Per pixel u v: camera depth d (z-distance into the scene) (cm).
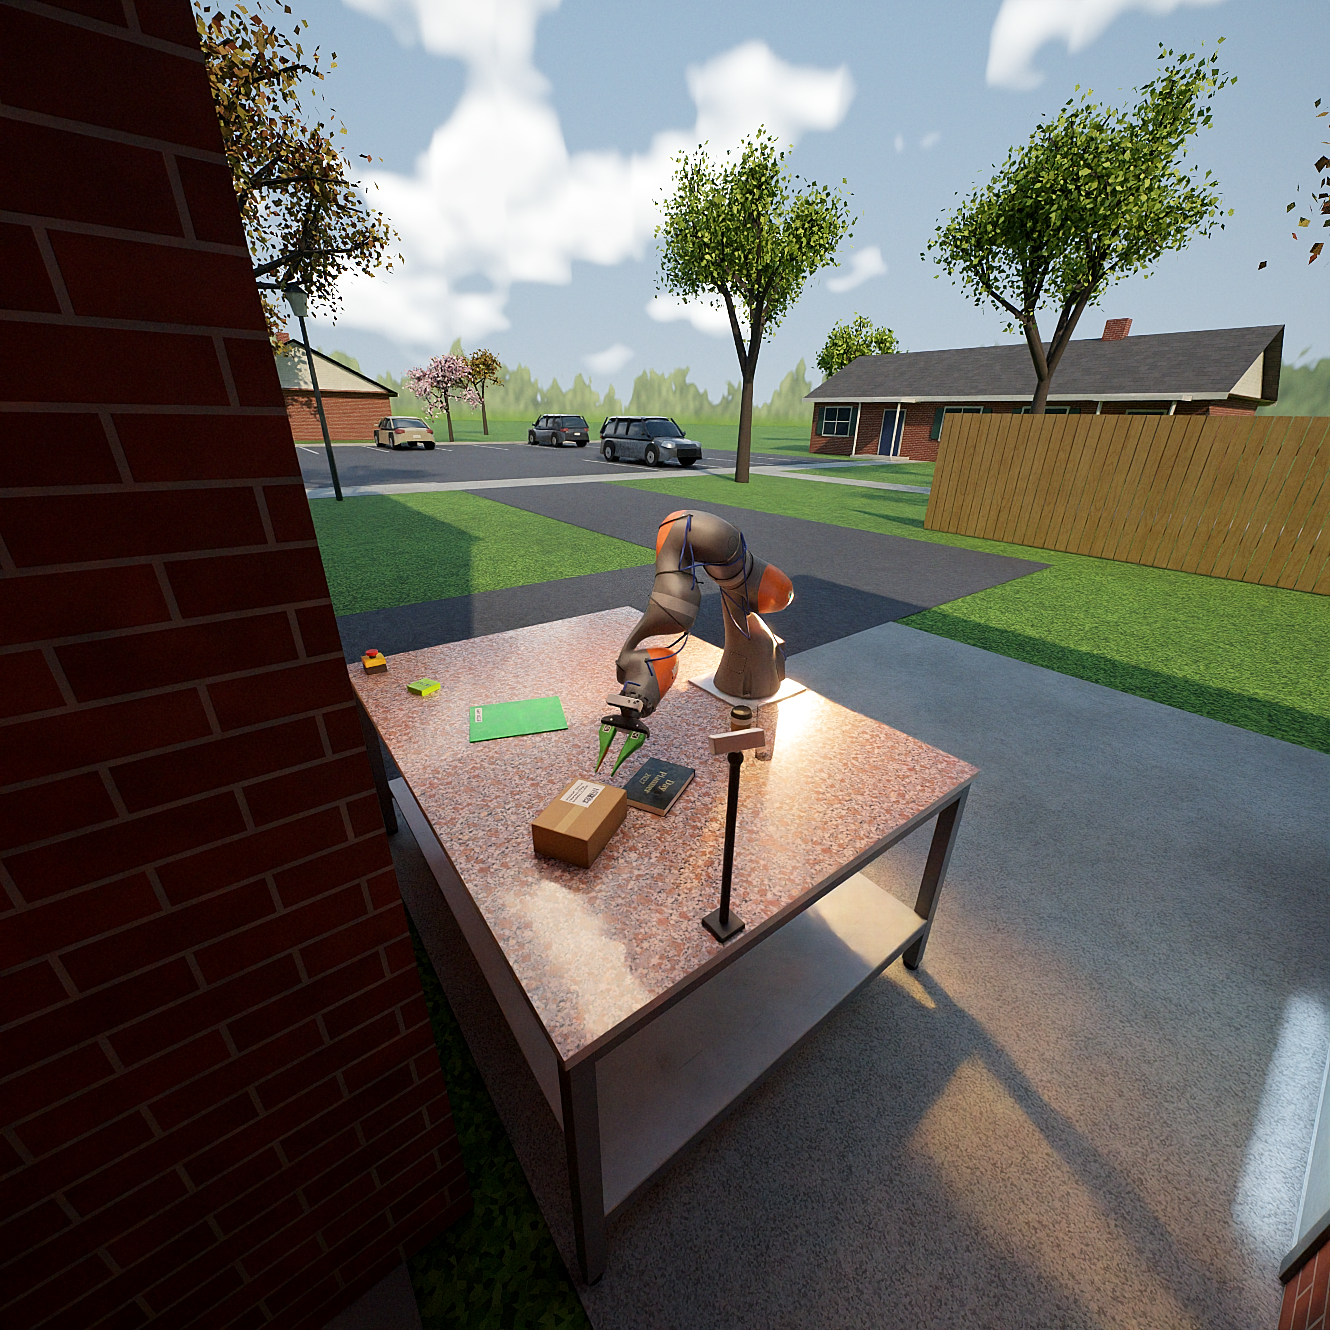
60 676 58.2
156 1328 89.6
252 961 80.0
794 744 168.4
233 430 60.3
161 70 49.6
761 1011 149.6
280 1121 91.3
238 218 55.5
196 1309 93.0
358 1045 95.8
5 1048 65.6
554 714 181.6
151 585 60.3
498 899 112.8
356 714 77.8
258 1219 94.8
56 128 47.2
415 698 191.1
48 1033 67.7
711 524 146.0
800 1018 148.0
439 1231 125.2
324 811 79.4
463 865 121.1
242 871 75.3
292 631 69.8
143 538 58.7
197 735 67.2
